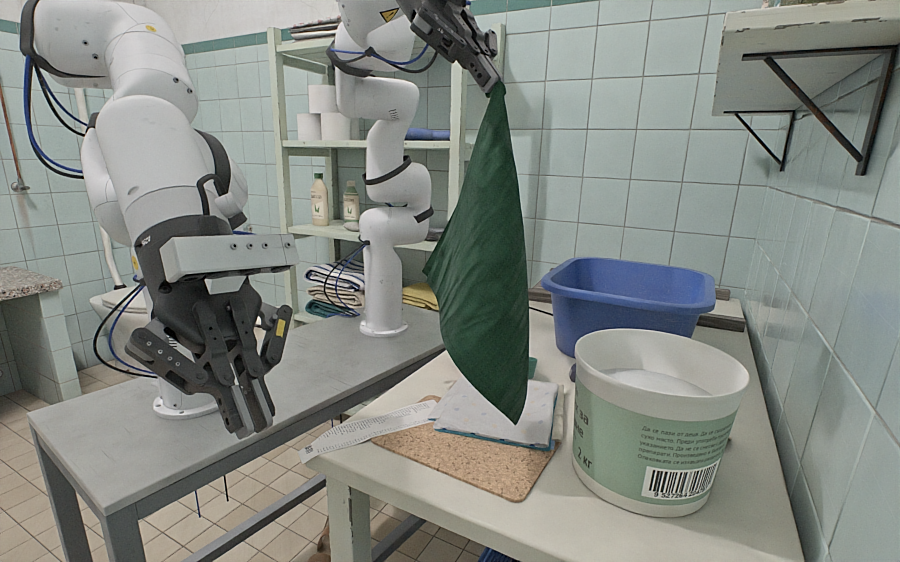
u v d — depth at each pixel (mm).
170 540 1364
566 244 1619
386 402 738
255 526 1176
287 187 1804
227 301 369
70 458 666
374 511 1504
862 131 550
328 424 1990
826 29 437
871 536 356
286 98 2077
